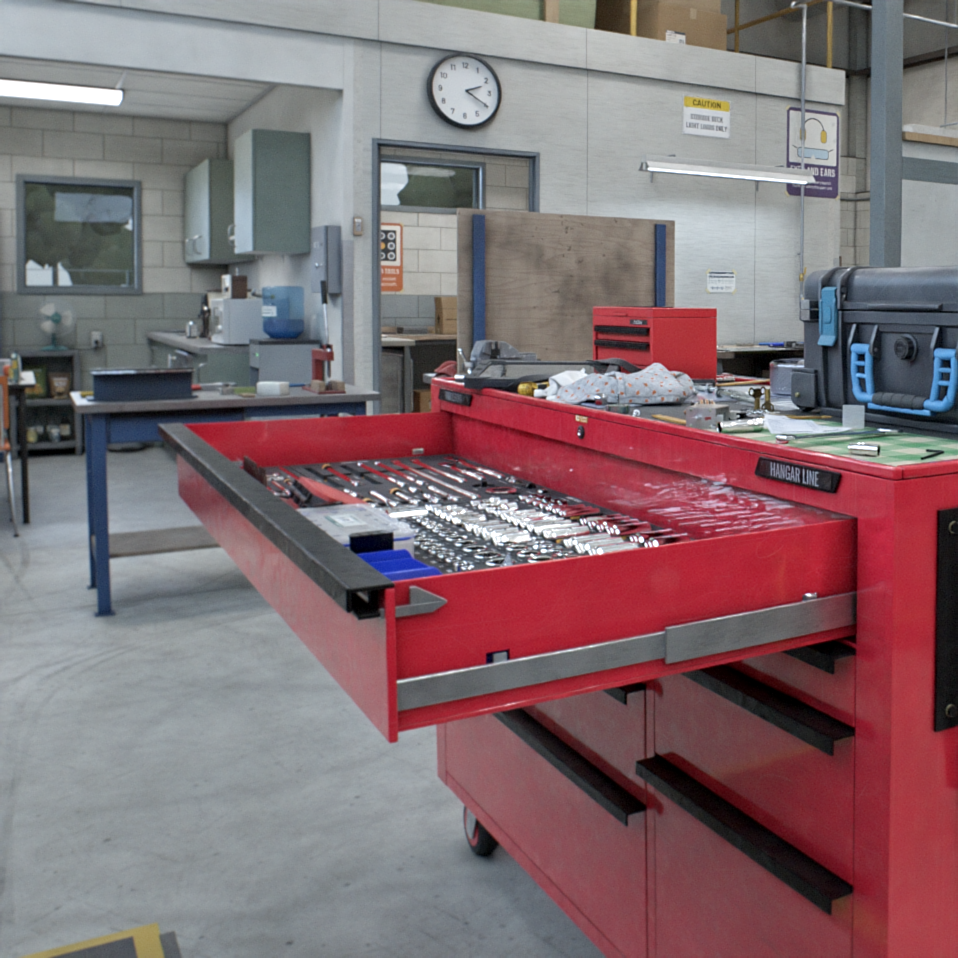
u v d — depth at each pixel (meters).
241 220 6.517
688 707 1.475
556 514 1.647
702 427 1.515
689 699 1.473
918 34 12.076
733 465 1.375
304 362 6.126
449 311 9.466
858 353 1.617
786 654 1.290
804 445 1.352
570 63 6.537
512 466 2.009
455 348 10.018
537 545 1.418
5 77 6.874
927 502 1.159
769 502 1.346
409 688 0.906
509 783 2.010
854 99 12.741
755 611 1.110
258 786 2.638
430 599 0.913
